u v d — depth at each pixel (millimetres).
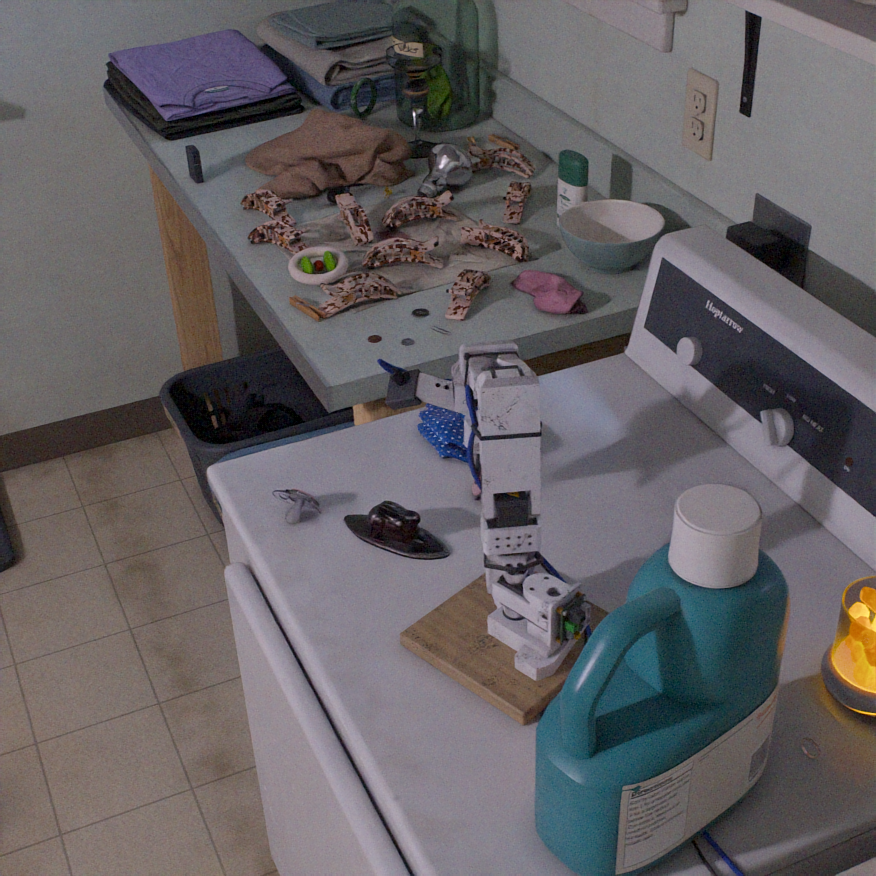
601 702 1000
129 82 2484
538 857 1048
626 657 1024
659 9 1761
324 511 1433
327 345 1731
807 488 1404
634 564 1343
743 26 1676
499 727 1165
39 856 2179
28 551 2848
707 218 1836
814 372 1379
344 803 1193
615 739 974
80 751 2367
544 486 1458
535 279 1844
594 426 1553
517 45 2265
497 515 1190
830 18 1120
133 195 2881
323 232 2015
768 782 1104
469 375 1215
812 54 1569
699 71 1791
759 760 1068
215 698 2466
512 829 1072
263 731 1520
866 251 1574
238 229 2035
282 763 1451
